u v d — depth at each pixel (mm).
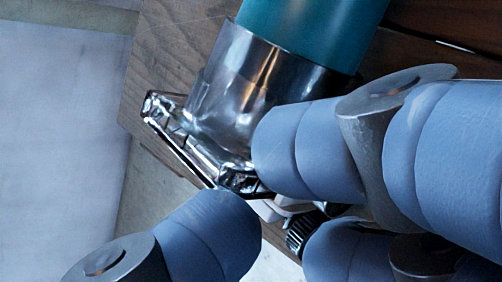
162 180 1568
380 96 51
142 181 1667
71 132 1545
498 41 188
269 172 68
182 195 1480
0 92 1318
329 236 74
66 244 1697
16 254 1557
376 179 51
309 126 60
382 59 234
